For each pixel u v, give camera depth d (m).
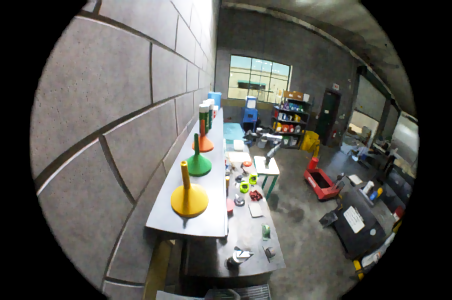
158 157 0.381
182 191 0.323
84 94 0.095
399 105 2.730
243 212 0.938
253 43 2.740
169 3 0.222
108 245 0.109
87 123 0.110
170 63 0.384
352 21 0.942
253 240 0.707
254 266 0.525
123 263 0.122
